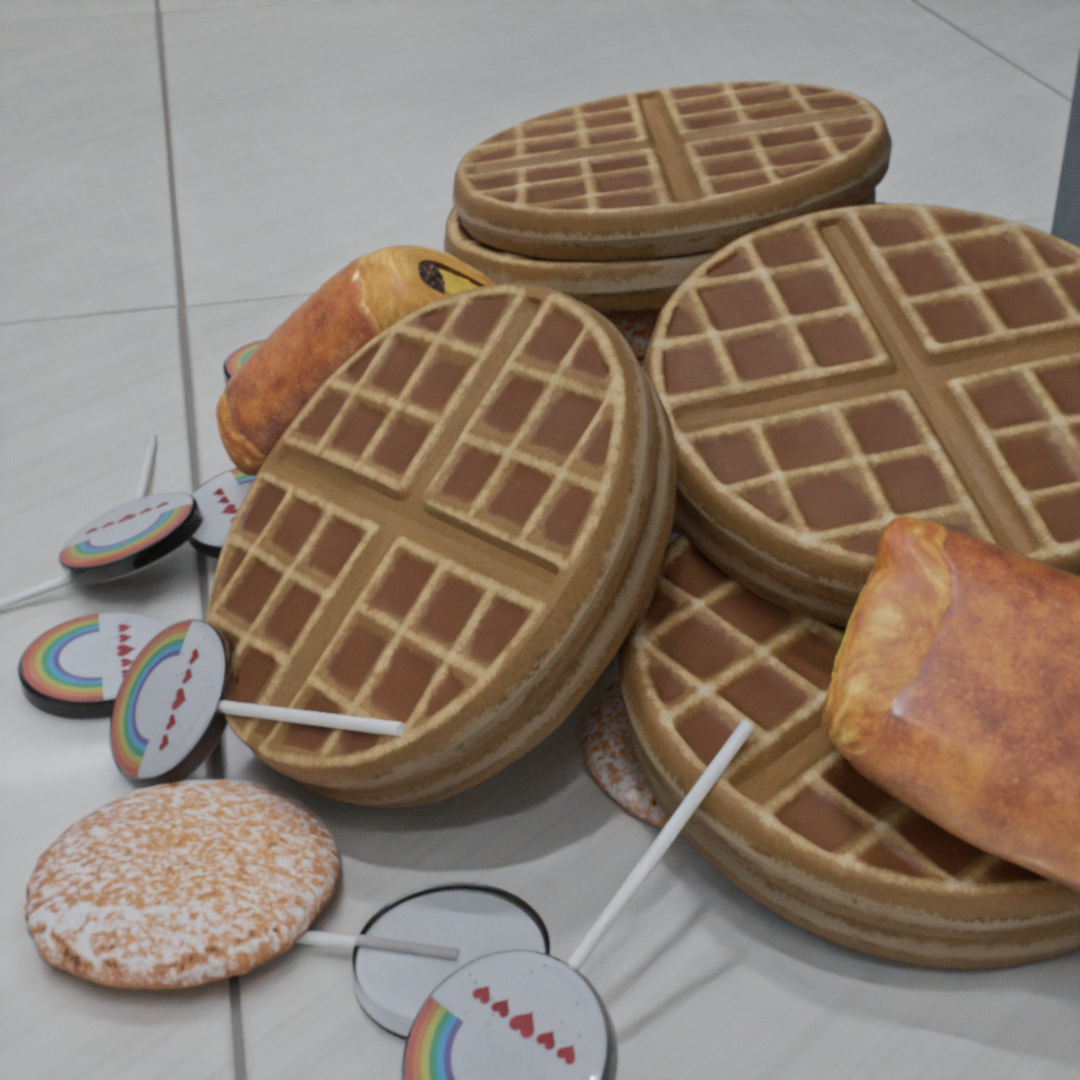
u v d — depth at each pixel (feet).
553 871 1.683
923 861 1.477
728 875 1.586
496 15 4.435
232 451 2.068
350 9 4.513
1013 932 1.489
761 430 1.710
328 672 1.679
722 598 1.716
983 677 1.411
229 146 3.589
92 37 4.317
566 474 1.588
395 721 1.575
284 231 3.172
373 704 1.609
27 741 1.876
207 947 1.523
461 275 2.030
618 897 1.470
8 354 2.725
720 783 1.520
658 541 1.615
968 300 1.834
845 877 1.463
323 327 1.972
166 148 3.585
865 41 4.158
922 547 1.446
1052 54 4.029
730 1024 1.513
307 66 4.076
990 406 1.729
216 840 1.632
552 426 1.645
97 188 3.376
